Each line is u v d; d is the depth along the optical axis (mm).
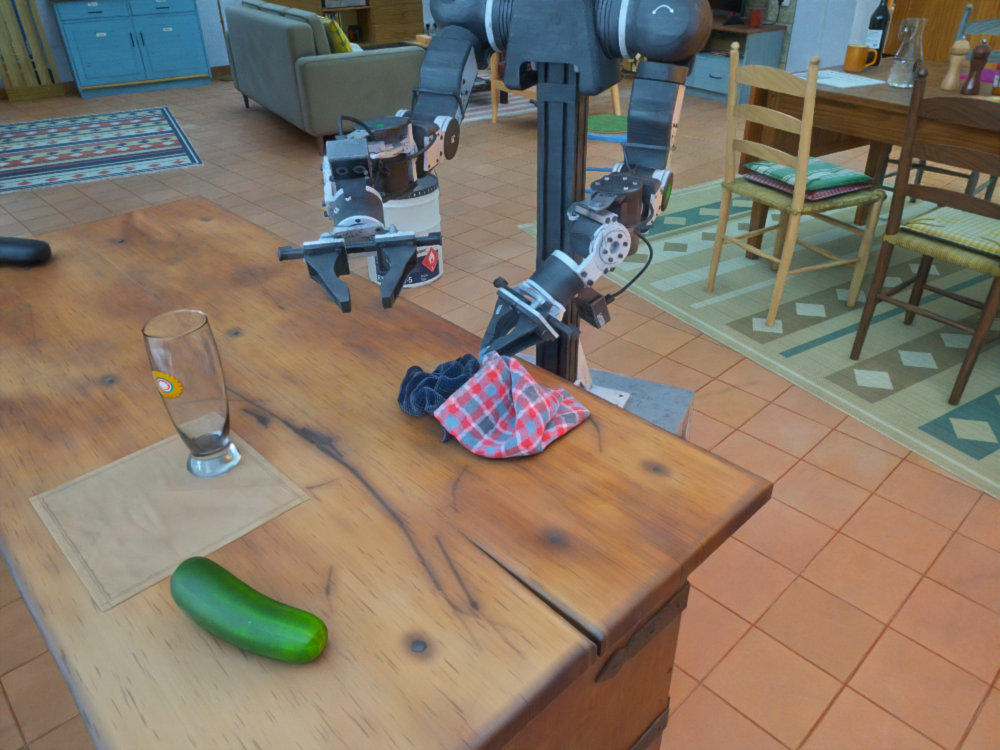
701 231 3523
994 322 2688
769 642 1525
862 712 1387
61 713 1416
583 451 823
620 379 1526
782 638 1533
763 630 1551
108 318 1129
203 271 1276
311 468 806
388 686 574
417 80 4875
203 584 600
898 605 1600
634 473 788
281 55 4735
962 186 4039
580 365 1383
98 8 6370
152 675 586
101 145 5151
